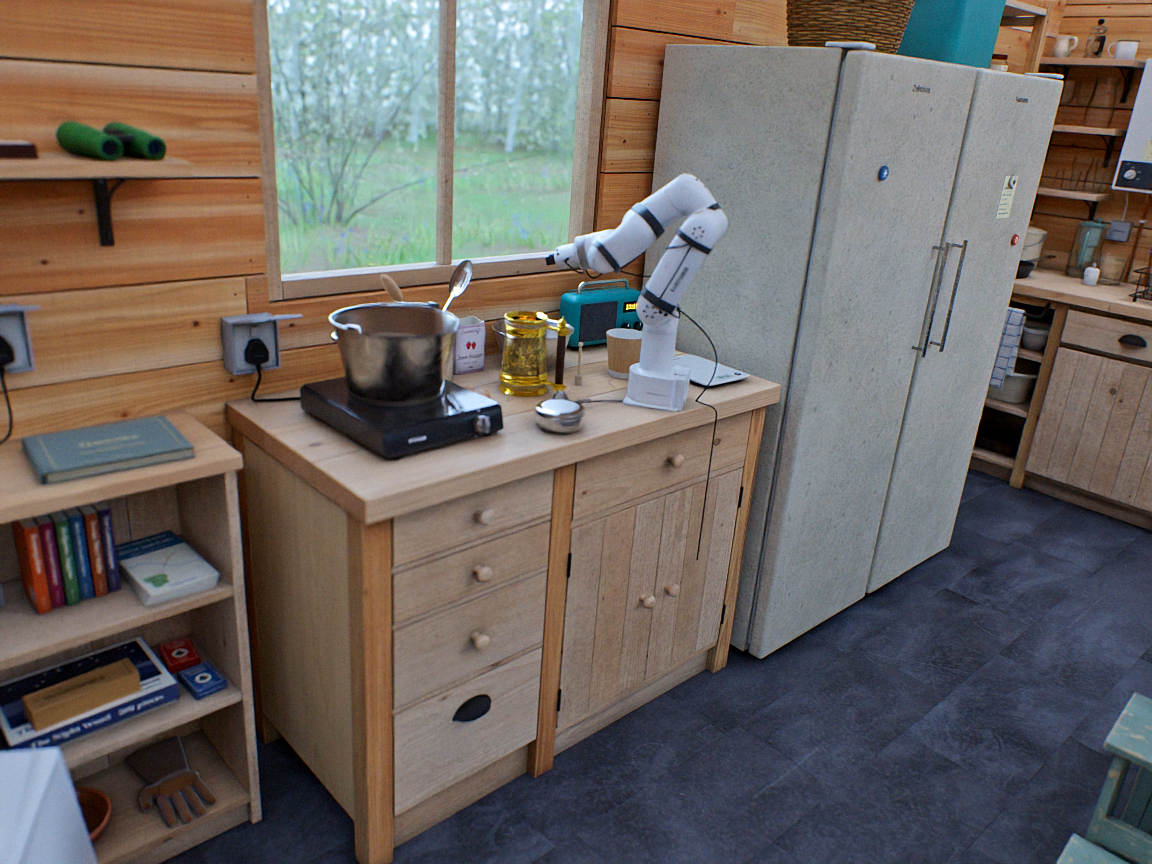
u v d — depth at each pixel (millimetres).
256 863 1904
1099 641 2948
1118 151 4090
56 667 1829
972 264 2785
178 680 1890
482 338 2242
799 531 2559
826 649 2797
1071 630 3000
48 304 1660
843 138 2126
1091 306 3714
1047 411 3936
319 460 1691
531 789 2157
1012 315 3905
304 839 1971
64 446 1614
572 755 2276
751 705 2513
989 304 2970
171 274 1794
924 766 2327
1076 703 2624
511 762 2156
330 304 2053
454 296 2175
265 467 1879
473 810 2083
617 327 2554
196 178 1786
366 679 1714
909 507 3046
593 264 2005
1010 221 2877
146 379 1823
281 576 1933
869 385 2571
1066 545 3601
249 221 1867
